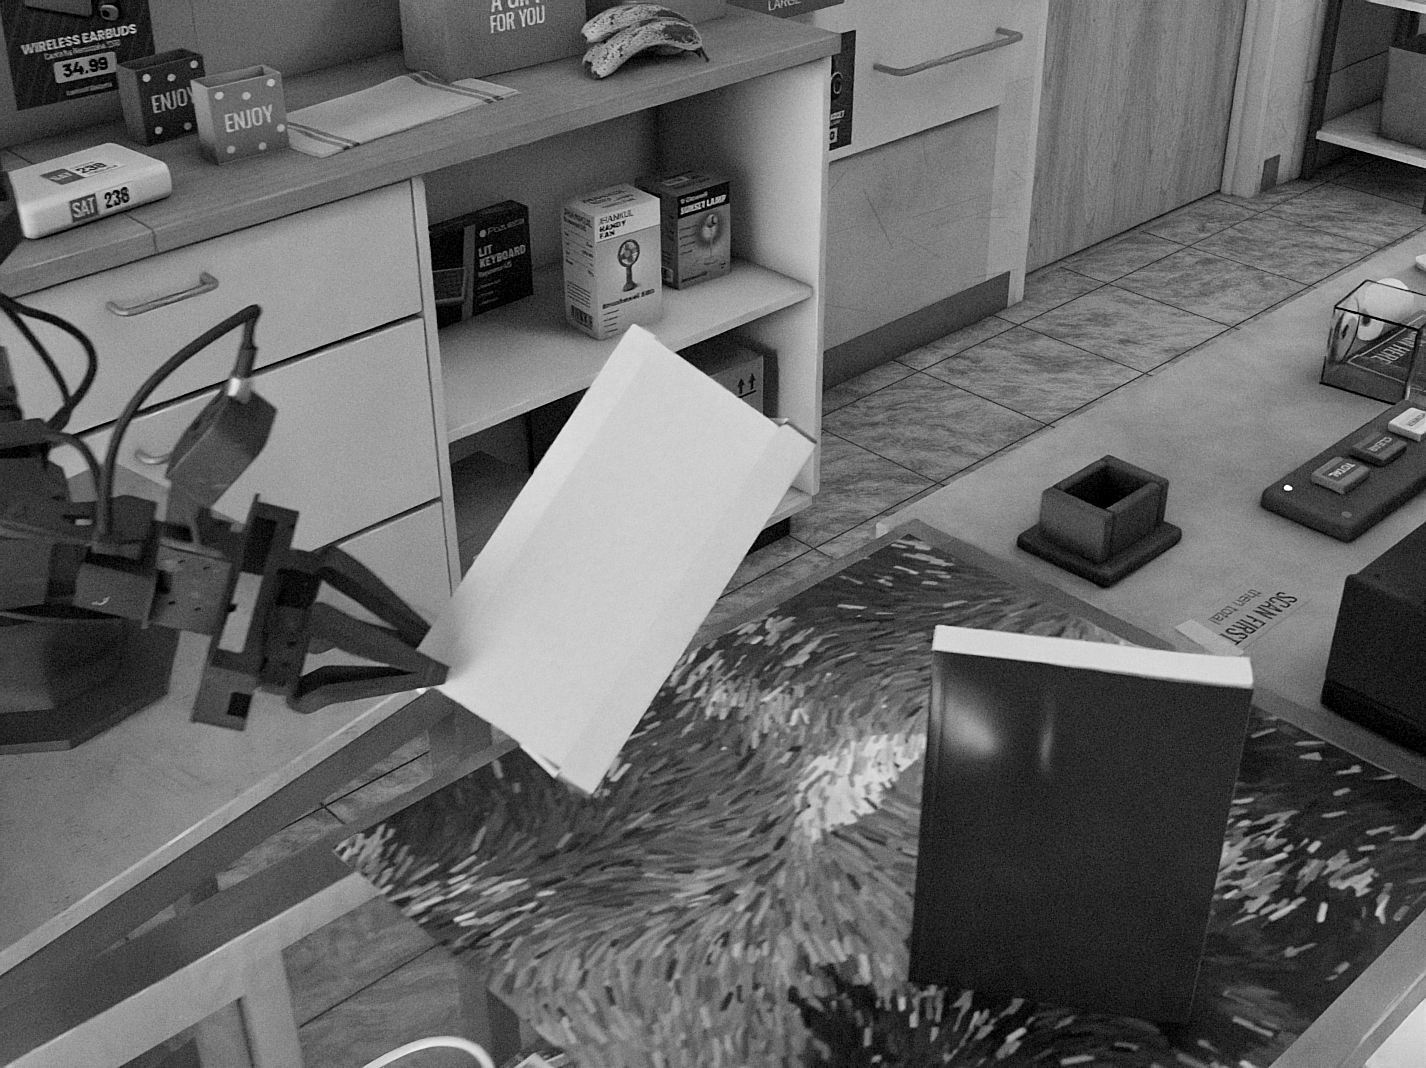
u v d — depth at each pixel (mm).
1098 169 4130
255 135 2143
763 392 3020
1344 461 1375
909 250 3610
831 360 3565
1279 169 4589
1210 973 900
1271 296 3987
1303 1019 872
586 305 2650
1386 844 983
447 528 2458
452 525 2463
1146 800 803
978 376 3640
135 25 2263
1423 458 1397
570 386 2535
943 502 1378
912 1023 873
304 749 1226
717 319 2719
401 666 847
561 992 894
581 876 968
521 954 917
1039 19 3622
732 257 2934
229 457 781
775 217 2836
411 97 2351
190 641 1341
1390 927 926
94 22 2223
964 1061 852
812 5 3021
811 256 2807
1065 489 1295
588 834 998
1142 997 865
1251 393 1537
